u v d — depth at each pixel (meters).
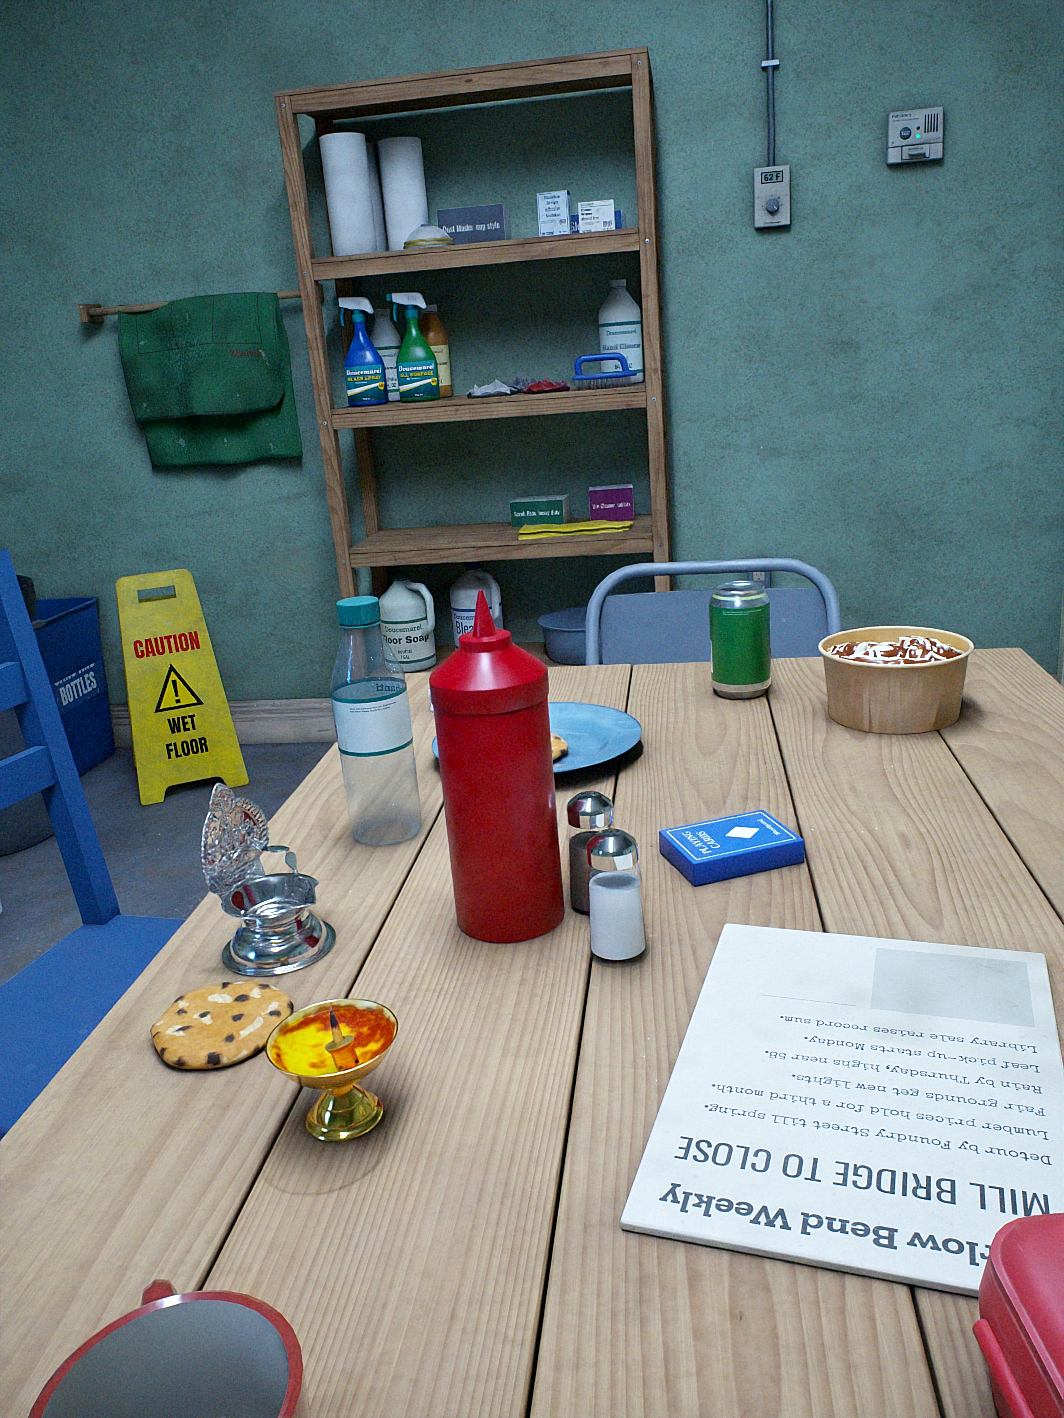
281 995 0.709
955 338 2.926
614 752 1.053
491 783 0.731
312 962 0.761
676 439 3.104
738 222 2.910
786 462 3.083
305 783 1.091
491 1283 0.490
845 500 3.093
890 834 0.884
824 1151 0.543
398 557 2.950
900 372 2.970
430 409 2.817
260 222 3.074
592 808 0.771
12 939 2.419
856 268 2.906
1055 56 2.699
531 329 3.065
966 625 3.155
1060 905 0.759
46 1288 0.506
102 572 3.468
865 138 2.809
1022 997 0.651
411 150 2.825
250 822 0.793
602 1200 0.531
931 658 1.083
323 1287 0.495
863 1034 0.629
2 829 2.826
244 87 2.971
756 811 0.899
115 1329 0.362
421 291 3.073
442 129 2.937
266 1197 0.551
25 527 3.456
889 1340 0.447
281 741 3.539
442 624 3.369
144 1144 0.596
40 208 3.144
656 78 2.831
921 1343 0.445
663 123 2.861
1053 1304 0.370
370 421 2.847
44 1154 0.595
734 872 0.832
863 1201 0.510
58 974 1.353
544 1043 0.655
